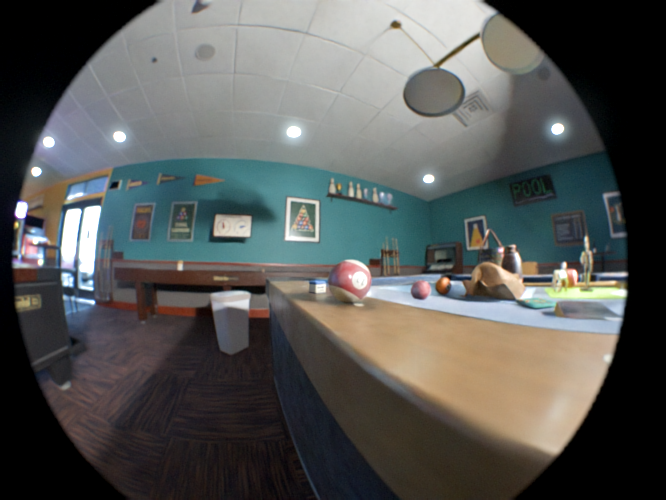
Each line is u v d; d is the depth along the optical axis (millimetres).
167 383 762
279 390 606
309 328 161
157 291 2228
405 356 76
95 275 1618
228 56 801
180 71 751
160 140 1708
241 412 724
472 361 56
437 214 4309
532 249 1872
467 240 3449
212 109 1496
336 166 3267
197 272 1894
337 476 117
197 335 1729
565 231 1106
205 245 2595
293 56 952
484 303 315
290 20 526
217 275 1988
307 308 197
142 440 252
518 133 1089
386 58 901
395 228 4027
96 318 1151
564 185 944
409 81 507
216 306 1454
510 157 1666
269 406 821
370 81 1250
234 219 2473
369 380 72
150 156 1976
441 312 152
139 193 2064
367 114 1806
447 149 2174
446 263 3655
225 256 2718
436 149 2262
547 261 1539
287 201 3118
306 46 838
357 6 364
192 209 2501
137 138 1410
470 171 2599
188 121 1564
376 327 127
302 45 824
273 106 1669
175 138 1812
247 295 1675
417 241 4314
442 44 522
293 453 487
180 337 1561
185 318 2255
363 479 77
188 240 2472
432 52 661
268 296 622
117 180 1800
